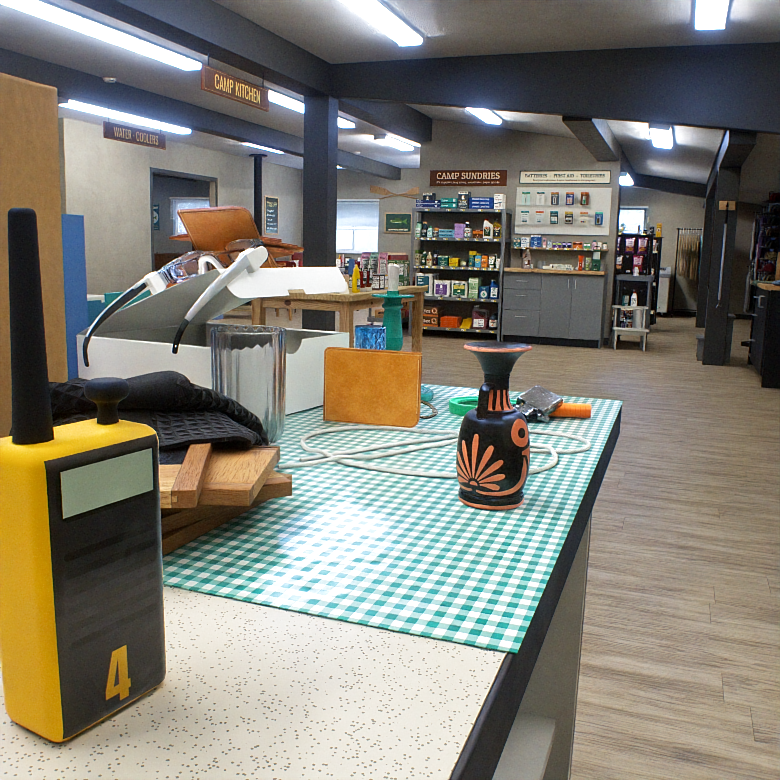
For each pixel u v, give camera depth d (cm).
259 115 1005.4
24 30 609.5
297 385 83.0
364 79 704.8
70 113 1008.9
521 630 36.7
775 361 675.3
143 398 52.5
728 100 607.5
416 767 26.9
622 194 1486.4
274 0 528.7
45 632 26.3
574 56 641.3
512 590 41.1
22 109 61.3
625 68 629.5
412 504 54.6
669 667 212.4
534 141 961.7
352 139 1212.2
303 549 46.0
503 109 672.0
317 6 540.5
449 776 26.5
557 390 641.3
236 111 978.1
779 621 240.3
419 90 689.5
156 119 897.6
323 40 630.9
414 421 77.4
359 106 780.8
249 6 543.1
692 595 258.4
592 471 64.0
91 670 27.8
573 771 168.3
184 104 918.8
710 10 500.3
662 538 310.6
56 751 27.1
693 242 1403.7
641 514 339.1
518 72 658.5
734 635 231.0
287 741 28.1
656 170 1144.3
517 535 49.1
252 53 585.2
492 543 47.7
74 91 751.9
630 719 187.9
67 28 603.6
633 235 1132.9
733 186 781.7
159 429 52.1
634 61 626.3
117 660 28.8
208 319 100.4
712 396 631.6
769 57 592.9
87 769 26.2
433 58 680.9
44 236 64.9
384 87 699.7
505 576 42.8
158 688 31.3
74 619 26.9
